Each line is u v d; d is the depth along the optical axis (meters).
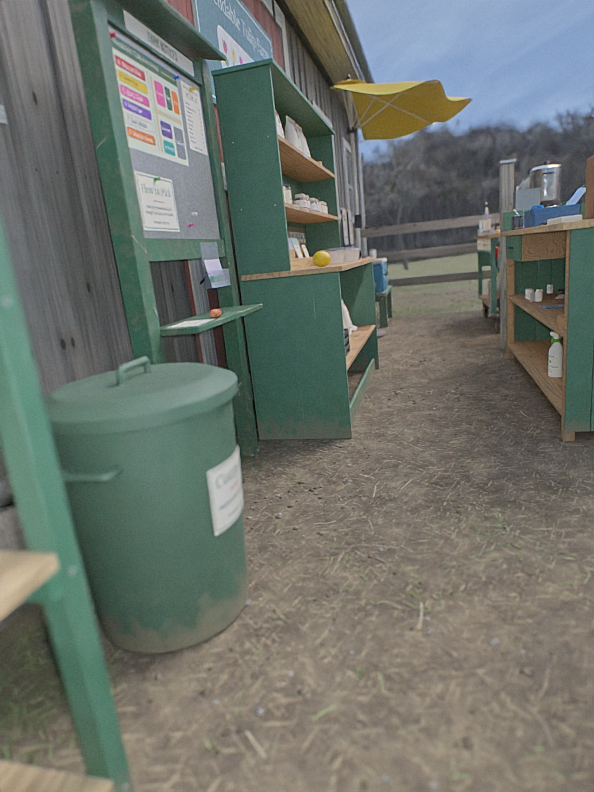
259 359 2.522
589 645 1.122
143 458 1.077
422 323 5.936
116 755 0.820
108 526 1.122
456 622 1.232
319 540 1.649
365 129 5.660
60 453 1.111
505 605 1.271
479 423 2.538
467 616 1.247
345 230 4.088
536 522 1.619
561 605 1.250
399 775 0.889
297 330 2.437
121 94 1.501
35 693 1.149
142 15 1.678
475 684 1.055
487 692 1.033
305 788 0.885
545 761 0.887
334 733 0.980
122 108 1.469
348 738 0.967
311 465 2.247
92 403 1.070
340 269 2.303
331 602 1.350
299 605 1.351
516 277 3.674
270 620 1.307
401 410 2.868
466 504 1.775
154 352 1.590
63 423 1.044
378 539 1.619
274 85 2.421
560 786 0.844
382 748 0.941
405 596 1.342
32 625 1.385
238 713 1.045
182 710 1.068
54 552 0.706
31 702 1.123
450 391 3.131
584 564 1.393
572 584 1.310
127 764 0.847
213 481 1.179
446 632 1.203
